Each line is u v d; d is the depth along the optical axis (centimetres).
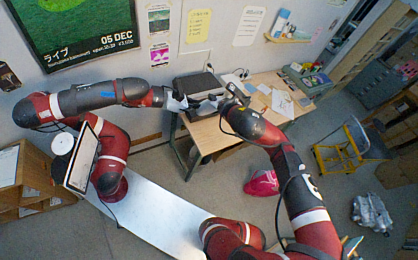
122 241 142.0
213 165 181.3
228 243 33.1
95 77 87.4
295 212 29.7
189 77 100.5
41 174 107.9
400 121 159.6
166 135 178.0
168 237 85.8
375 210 120.0
